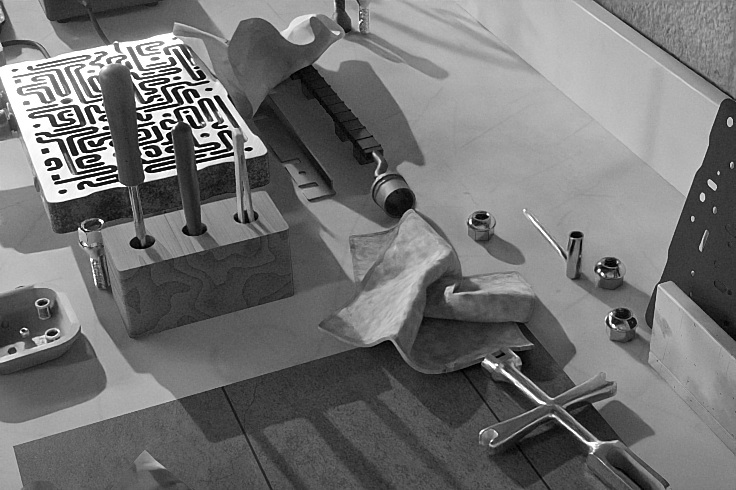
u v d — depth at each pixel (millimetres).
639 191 1067
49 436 834
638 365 880
